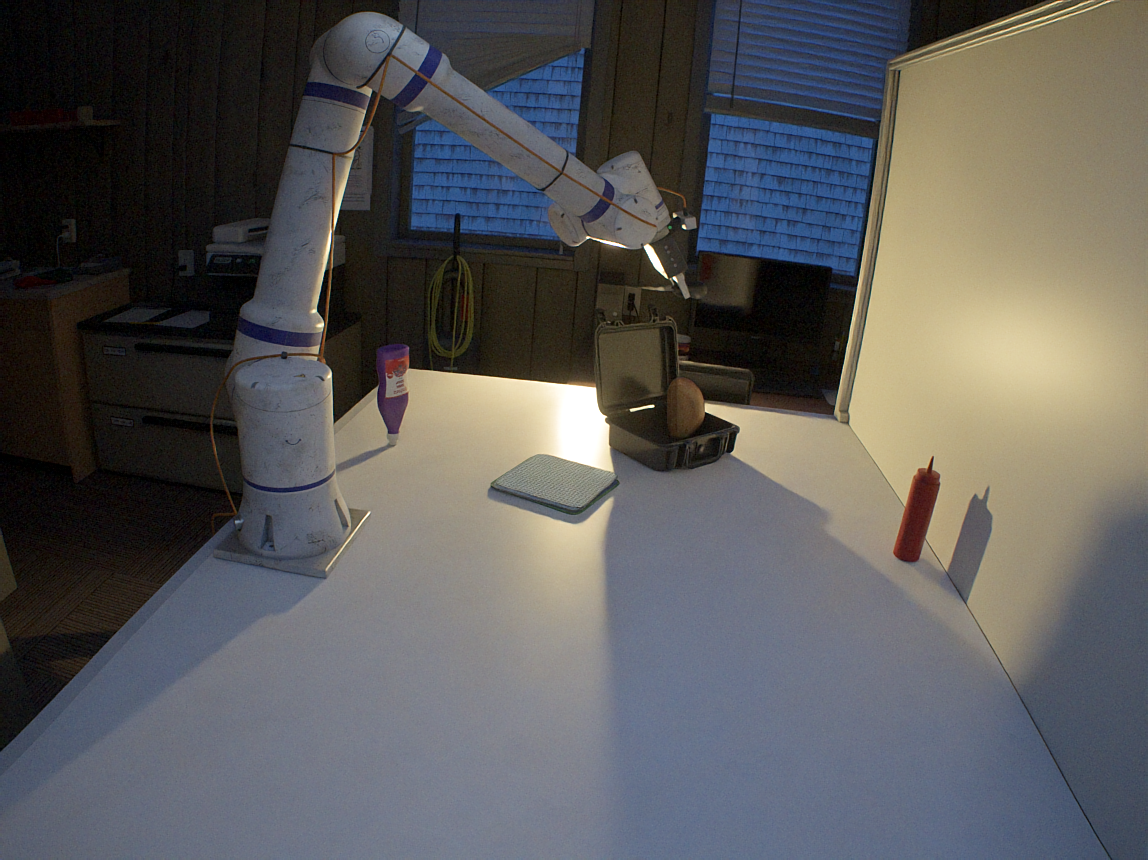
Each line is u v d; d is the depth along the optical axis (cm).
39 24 268.4
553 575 119.0
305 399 106.4
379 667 93.1
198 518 276.7
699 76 263.3
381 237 296.0
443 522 132.0
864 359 194.7
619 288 261.1
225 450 286.3
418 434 169.6
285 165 114.7
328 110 111.0
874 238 188.8
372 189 290.9
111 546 247.2
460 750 80.9
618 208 129.1
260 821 66.0
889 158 180.3
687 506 146.8
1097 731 72.7
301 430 107.5
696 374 214.6
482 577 116.5
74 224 303.4
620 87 269.3
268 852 62.5
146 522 267.6
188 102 280.5
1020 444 105.9
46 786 62.7
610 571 121.7
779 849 69.6
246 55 272.1
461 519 133.7
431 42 261.0
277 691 85.6
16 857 54.7
